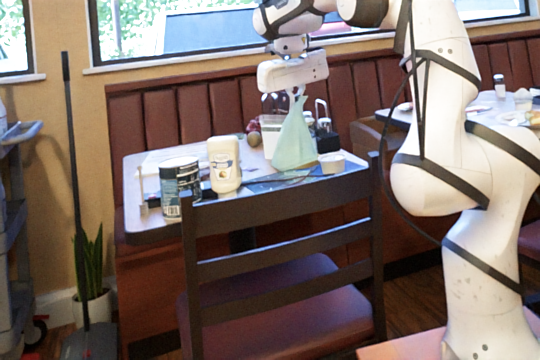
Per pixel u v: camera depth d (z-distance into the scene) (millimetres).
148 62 2297
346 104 2566
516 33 3006
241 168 1327
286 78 1379
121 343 1951
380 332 1113
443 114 774
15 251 2083
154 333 1804
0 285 1677
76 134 2193
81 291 1847
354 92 2607
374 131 2300
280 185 1267
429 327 1860
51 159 2152
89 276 2059
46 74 2166
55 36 2188
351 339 1106
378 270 1107
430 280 2180
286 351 1057
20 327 1763
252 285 1316
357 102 2596
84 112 2210
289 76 1383
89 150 2208
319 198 1025
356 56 2611
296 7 1132
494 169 756
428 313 1946
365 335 1118
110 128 2168
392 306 2016
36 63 2155
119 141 2168
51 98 2167
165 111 2252
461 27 841
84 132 2205
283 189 999
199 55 2398
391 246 2169
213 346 1080
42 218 2126
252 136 1686
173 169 1114
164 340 1861
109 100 2181
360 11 893
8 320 1679
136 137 2194
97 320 2024
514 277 761
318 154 1458
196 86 2319
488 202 754
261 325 1140
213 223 957
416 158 738
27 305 1899
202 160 1559
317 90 2521
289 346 1064
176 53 2426
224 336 1113
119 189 2140
